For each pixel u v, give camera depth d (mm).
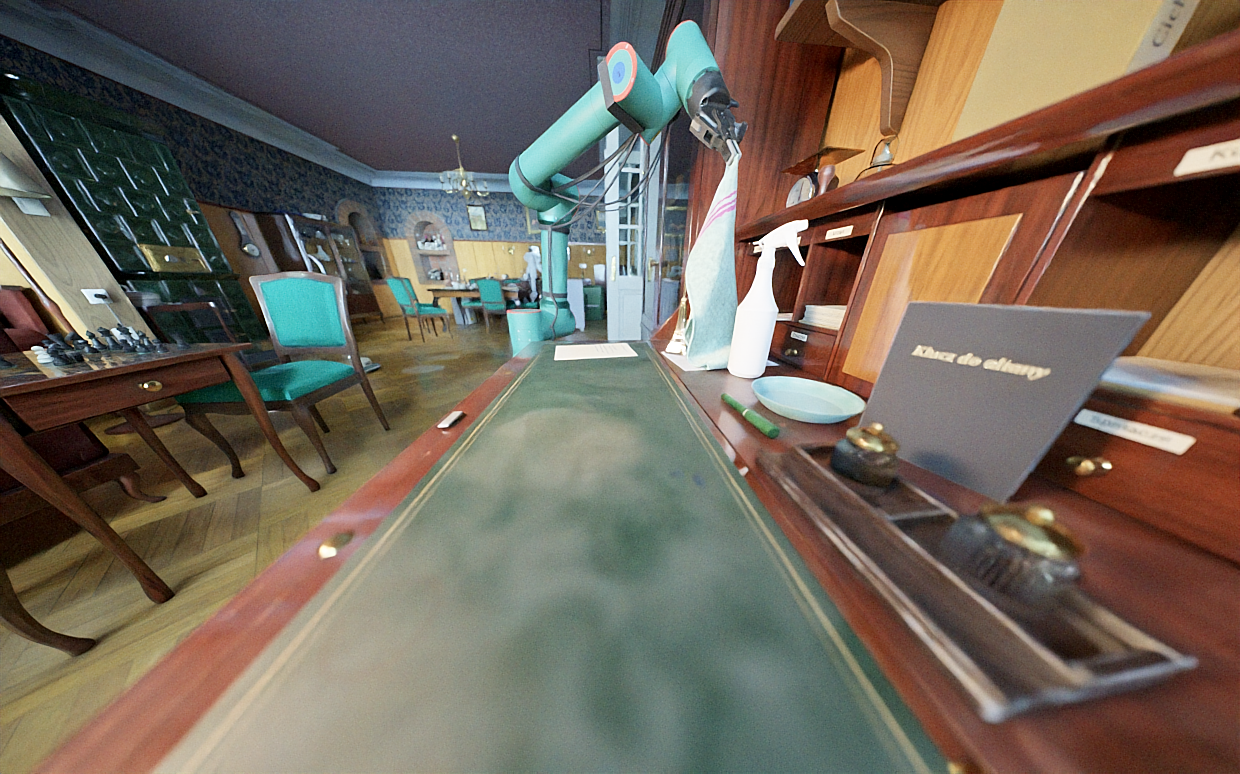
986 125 356
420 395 2319
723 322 634
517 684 128
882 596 158
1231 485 186
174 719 118
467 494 242
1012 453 227
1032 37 316
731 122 516
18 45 2461
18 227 1546
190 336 3000
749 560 186
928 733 115
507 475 265
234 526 1085
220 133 3761
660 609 158
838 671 133
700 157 760
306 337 1486
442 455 296
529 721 117
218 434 1264
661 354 704
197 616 797
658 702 123
